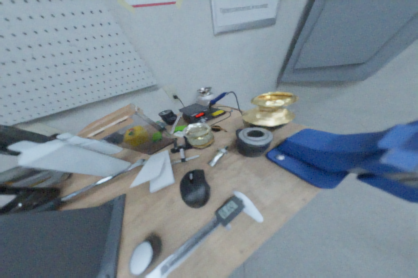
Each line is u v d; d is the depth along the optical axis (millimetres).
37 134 276
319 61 605
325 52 566
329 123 866
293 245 574
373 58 476
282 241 594
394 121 608
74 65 307
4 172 345
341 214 630
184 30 384
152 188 217
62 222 144
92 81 349
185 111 416
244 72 666
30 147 178
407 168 85
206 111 404
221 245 141
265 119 235
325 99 784
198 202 171
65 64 298
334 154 145
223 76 610
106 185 277
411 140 102
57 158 189
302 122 1039
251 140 192
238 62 592
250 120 257
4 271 95
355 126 753
